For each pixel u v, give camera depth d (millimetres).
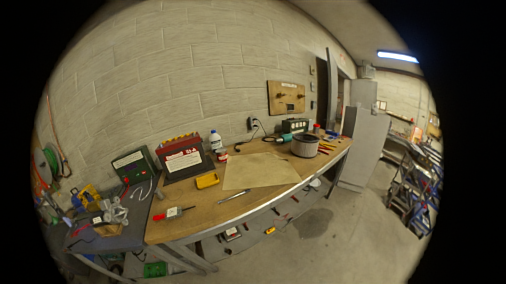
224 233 874
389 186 882
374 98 1104
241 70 718
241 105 857
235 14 431
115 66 309
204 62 592
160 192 445
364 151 894
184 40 449
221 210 381
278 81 853
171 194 482
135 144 628
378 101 1310
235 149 856
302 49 776
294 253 793
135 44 304
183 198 453
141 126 603
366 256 421
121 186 603
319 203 1219
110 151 534
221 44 559
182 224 335
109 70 296
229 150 855
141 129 611
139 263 584
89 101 295
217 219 350
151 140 677
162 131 693
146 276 492
